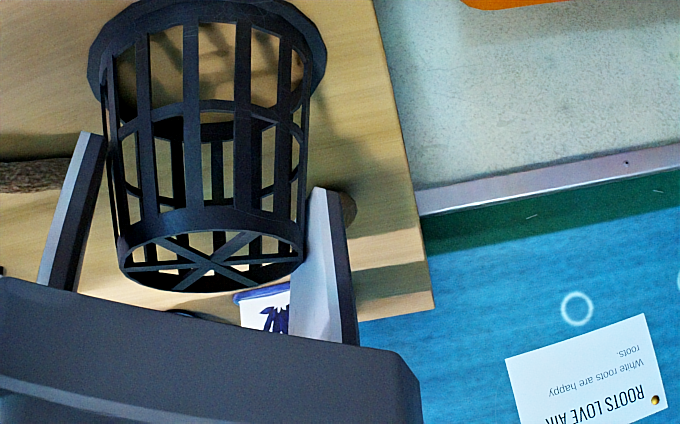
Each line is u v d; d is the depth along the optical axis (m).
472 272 0.601
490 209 0.620
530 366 0.555
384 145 0.271
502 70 0.690
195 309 0.471
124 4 0.168
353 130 0.256
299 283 0.184
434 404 0.564
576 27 0.692
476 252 0.607
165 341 0.122
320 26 0.192
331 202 0.187
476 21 0.721
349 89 0.228
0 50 0.173
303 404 0.126
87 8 0.166
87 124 0.224
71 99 0.207
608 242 0.581
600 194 0.600
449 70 0.703
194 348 0.123
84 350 0.113
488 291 0.591
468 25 0.721
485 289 0.592
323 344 0.137
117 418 0.110
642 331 0.541
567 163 0.610
